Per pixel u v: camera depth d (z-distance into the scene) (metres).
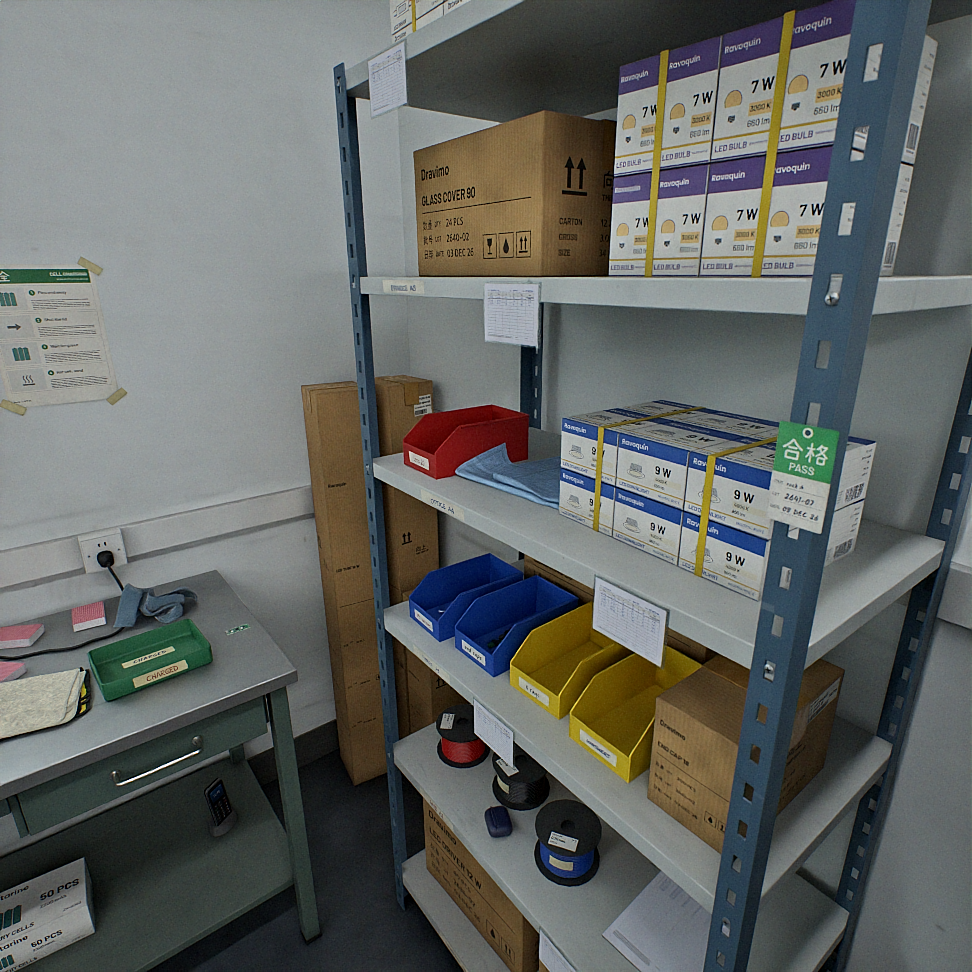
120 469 1.503
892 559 0.784
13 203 1.259
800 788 0.856
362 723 1.918
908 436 0.880
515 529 0.882
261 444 1.700
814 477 0.520
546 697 1.014
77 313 1.371
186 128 1.408
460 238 0.977
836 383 0.491
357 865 1.709
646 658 0.720
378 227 1.746
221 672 1.259
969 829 0.925
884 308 0.511
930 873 0.984
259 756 1.942
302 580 1.885
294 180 1.578
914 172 0.811
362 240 1.099
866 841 1.016
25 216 1.276
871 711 1.004
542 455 1.237
